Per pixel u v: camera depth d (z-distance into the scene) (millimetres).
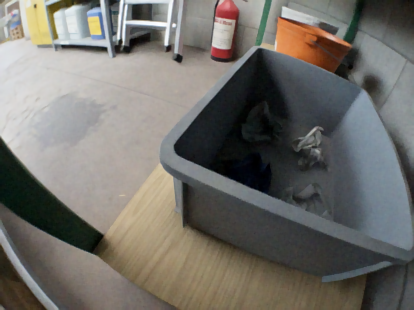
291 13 590
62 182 486
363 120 291
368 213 196
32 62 1202
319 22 533
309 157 357
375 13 436
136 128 667
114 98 791
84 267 345
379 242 99
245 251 250
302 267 211
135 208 280
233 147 381
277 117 468
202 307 195
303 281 218
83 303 287
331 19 766
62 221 163
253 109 421
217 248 251
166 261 233
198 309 192
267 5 817
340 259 147
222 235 237
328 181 341
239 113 454
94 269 348
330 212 294
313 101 396
